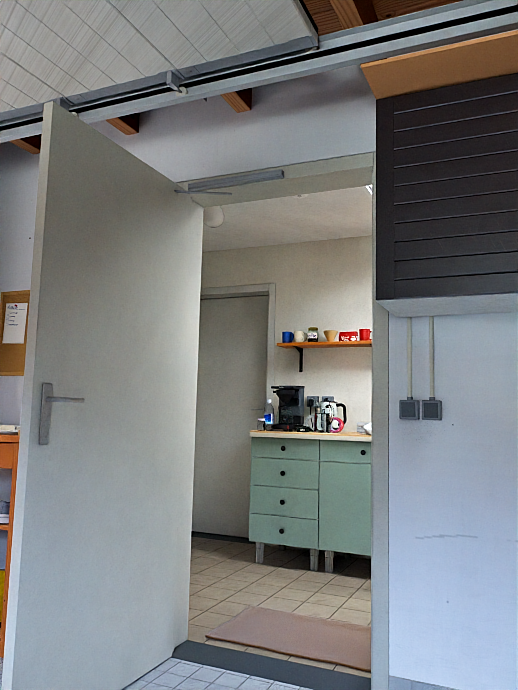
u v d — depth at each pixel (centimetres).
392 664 214.3
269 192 271.8
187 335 277.3
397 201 197.2
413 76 191.7
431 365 219.4
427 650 210.1
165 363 251.0
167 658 246.4
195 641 268.6
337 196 380.4
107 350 216.5
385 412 226.2
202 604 320.1
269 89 264.3
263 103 264.7
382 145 201.7
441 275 188.5
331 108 250.7
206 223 390.0
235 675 234.9
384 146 201.3
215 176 270.9
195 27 197.0
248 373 506.6
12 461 256.4
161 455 246.4
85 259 207.0
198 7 187.2
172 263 258.1
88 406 206.3
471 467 211.4
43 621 184.7
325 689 224.9
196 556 425.8
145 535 234.7
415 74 190.6
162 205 252.2
